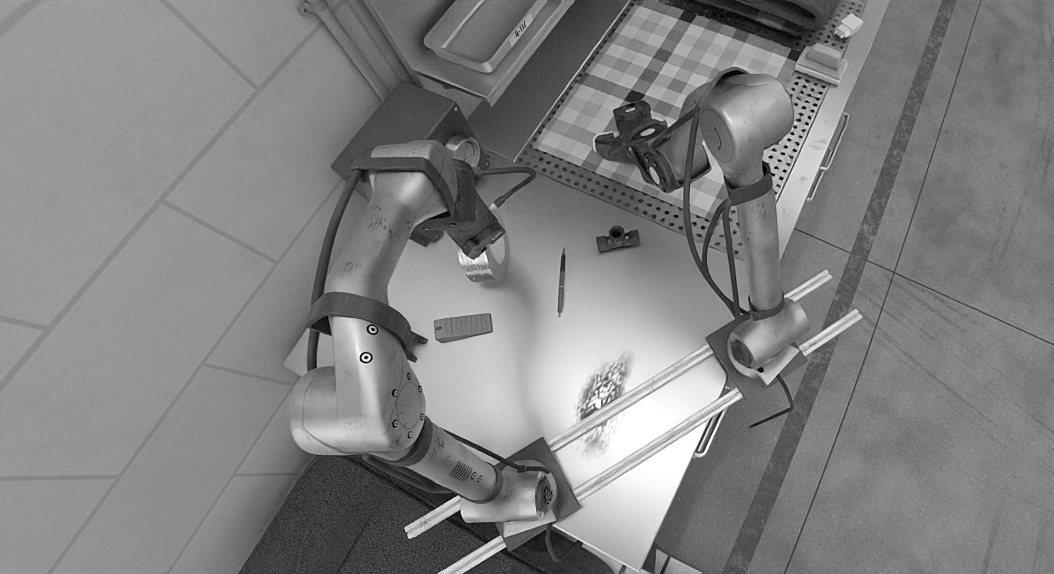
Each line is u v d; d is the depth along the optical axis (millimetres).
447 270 880
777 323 653
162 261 598
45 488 570
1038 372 1718
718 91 457
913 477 1607
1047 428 1653
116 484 653
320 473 891
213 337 708
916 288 1827
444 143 795
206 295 672
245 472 871
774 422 1671
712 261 882
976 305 1804
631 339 836
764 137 424
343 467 895
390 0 700
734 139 410
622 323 845
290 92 663
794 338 687
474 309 855
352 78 745
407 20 744
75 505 611
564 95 1008
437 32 784
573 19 1080
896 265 1862
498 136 975
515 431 787
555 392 808
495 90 785
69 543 621
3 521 540
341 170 736
